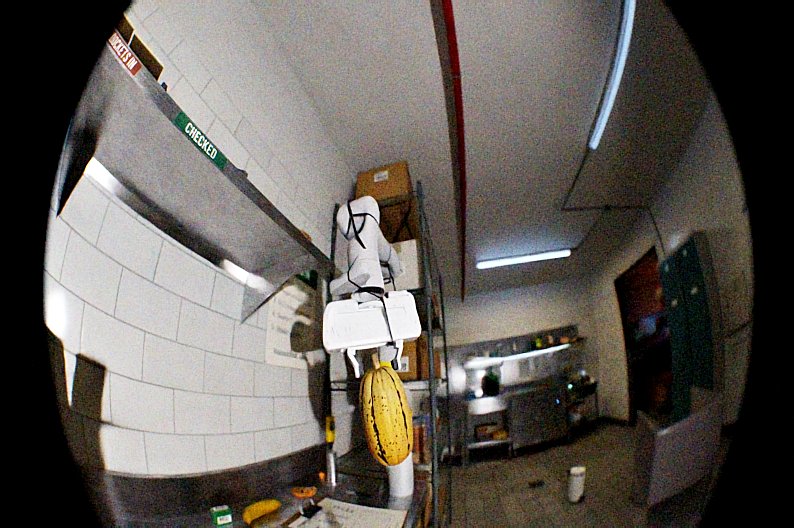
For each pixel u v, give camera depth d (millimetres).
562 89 869
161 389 291
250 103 611
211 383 454
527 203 1882
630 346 2370
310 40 729
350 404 1260
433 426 829
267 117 719
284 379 768
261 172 713
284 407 739
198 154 237
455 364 3919
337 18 660
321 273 1122
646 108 617
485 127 1241
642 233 1728
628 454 1313
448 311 4213
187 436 333
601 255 2740
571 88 838
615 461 1385
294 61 805
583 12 395
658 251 1422
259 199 352
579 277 3577
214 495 336
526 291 3872
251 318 647
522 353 3326
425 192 1814
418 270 1088
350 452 1163
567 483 1571
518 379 3520
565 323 3486
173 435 291
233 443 479
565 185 1598
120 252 200
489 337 3873
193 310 427
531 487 1826
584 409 2737
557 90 888
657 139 750
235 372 549
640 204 1521
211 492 331
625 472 1080
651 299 3736
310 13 606
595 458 1730
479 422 3529
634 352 3269
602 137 1050
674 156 730
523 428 2851
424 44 812
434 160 1515
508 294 3964
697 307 611
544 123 1124
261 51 606
